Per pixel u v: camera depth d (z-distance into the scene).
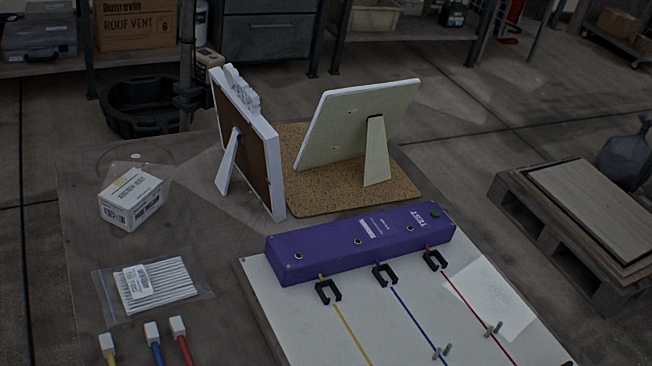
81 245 0.749
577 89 3.760
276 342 0.667
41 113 2.284
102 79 2.615
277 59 2.878
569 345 0.768
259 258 0.778
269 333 0.676
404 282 0.793
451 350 0.705
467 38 3.433
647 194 2.368
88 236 0.766
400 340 0.705
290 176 0.971
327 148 0.970
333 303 0.736
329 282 0.755
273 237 0.761
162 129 2.086
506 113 3.154
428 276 0.812
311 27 2.819
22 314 1.459
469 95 3.250
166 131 2.089
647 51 4.334
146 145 0.973
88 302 0.674
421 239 0.832
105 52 2.437
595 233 1.973
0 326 1.409
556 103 3.453
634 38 4.569
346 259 0.767
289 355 0.654
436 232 0.842
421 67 3.452
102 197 0.770
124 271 0.703
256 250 0.791
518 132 2.985
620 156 2.612
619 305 1.879
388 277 0.795
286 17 2.705
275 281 0.748
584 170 2.354
